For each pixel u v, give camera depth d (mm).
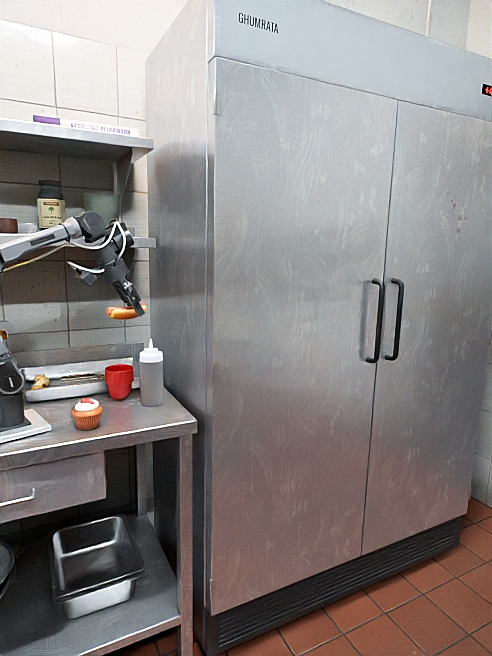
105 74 1483
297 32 1109
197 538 1366
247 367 1213
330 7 1140
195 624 1445
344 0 1855
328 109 1186
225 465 1237
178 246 1340
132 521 1748
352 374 1402
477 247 1577
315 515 1438
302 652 1438
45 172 1452
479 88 1446
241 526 1303
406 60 1285
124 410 1260
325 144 1201
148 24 1517
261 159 1120
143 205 1619
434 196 1431
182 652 1336
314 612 1596
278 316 1230
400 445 1575
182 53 1200
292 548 1417
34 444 1037
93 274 1127
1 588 1346
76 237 1127
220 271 1123
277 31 1084
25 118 1399
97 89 1480
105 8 1448
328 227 1256
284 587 1459
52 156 1454
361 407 1448
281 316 1235
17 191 1425
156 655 1416
